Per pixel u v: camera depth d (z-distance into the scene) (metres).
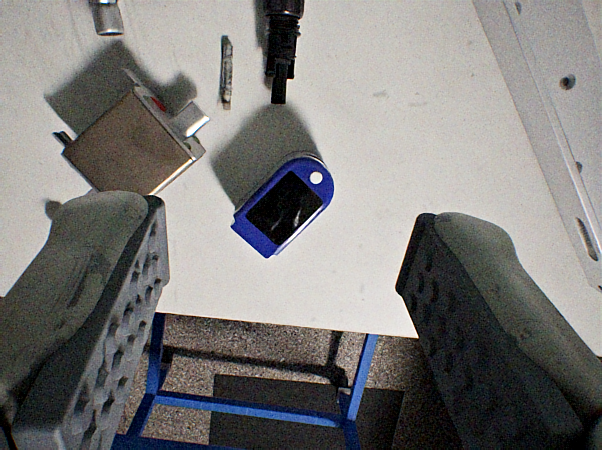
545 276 0.269
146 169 0.214
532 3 0.218
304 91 0.233
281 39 0.209
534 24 0.221
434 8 0.222
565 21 0.221
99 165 0.213
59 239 0.051
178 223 0.253
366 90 0.233
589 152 0.241
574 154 0.241
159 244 0.062
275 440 1.462
